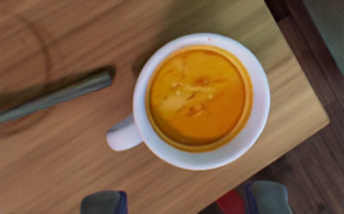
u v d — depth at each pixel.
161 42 0.346
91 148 0.340
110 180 0.344
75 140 0.337
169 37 0.348
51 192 0.335
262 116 0.315
